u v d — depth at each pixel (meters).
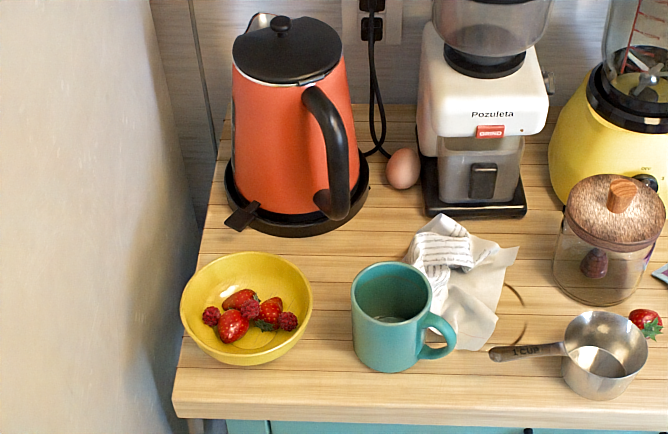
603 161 0.964
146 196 1.043
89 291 0.837
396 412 0.883
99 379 0.874
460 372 0.898
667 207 0.994
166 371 1.163
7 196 0.644
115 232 0.919
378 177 1.090
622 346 0.891
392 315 0.939
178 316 1.230
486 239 1.017
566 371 0.868
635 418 0.870
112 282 0.912
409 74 1.171
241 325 0.903
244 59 0.901
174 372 1.212
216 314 0.910
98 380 0.870
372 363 0.886
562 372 0.883
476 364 0.904
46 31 0.715
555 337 0.924
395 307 0.927
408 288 0.894
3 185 0.637
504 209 1.018
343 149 0.873
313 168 0.965
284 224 1.013
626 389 0.880
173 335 1.201
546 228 1.027
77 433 0.810
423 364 0.905
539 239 1.016
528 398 0.876
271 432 1.028
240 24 1.120
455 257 0.942
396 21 1.063
